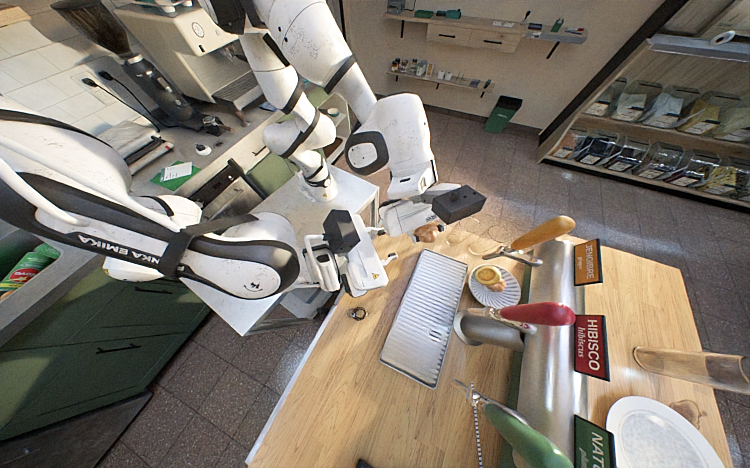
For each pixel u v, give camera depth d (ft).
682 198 6.219
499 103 6.974
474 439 1.544
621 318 1.516
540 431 0.812
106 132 2.944
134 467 3.497
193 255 0.636
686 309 1.540
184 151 3.291
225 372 4.163
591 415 1.245
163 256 0.600
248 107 3.920
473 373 1.751
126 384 3.453
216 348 4.382
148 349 3.552
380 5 6.470
